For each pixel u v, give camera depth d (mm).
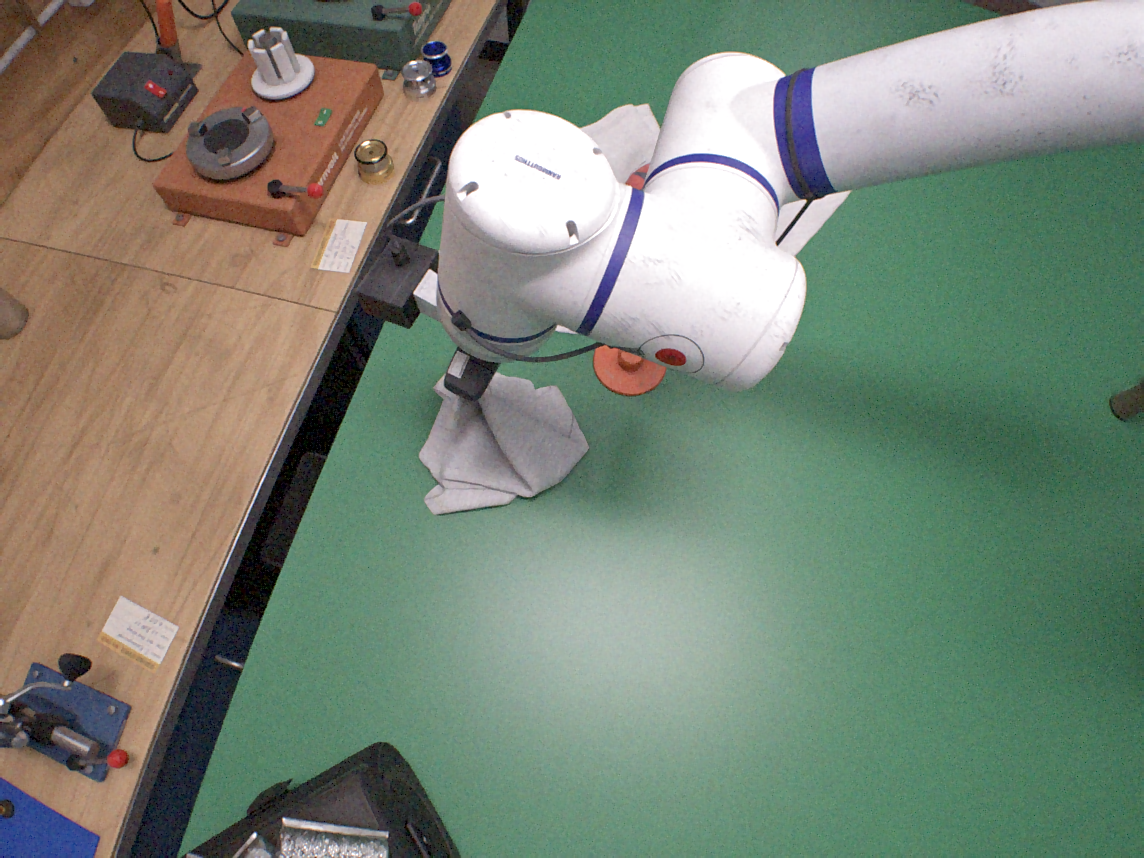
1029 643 674
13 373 814
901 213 898
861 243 876
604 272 369
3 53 831
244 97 920
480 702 659
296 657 675
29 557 719
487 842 609
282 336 830
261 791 624
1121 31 268
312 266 869
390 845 460
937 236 883
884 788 623
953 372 801
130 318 844
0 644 679
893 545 718
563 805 622
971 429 771
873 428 772
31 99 919
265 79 895
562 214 348
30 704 606
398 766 586
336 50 1000
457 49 1037
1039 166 942
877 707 653
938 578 703
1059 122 309
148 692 664
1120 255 878
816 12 1073
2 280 874
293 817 477
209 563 719
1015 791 616
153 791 718
